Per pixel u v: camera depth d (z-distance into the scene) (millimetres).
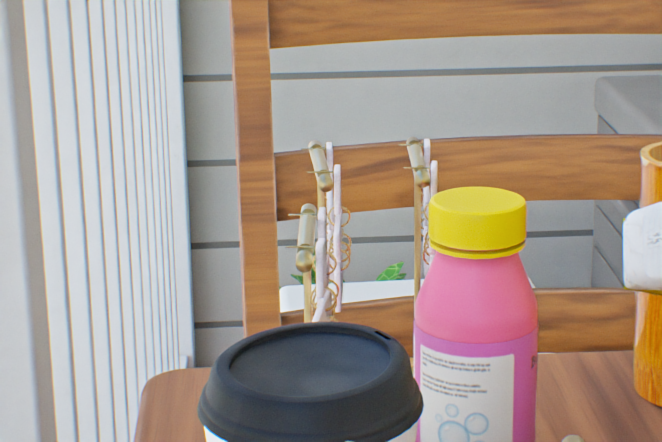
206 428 421
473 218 538
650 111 1853
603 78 2045
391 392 412
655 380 645
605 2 1198
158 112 1898
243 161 1145
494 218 539
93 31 1206
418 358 566
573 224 2271
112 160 1244
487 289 546
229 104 2167
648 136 1218
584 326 1235
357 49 2159
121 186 1360
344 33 1169
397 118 2196
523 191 1214
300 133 2190
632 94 1945
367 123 2194
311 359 433
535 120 2216
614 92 1967
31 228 686
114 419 1200
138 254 1495
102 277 1155
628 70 2205
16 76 657
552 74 2197
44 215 910
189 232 2196
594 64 2198
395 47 2163
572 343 1238
